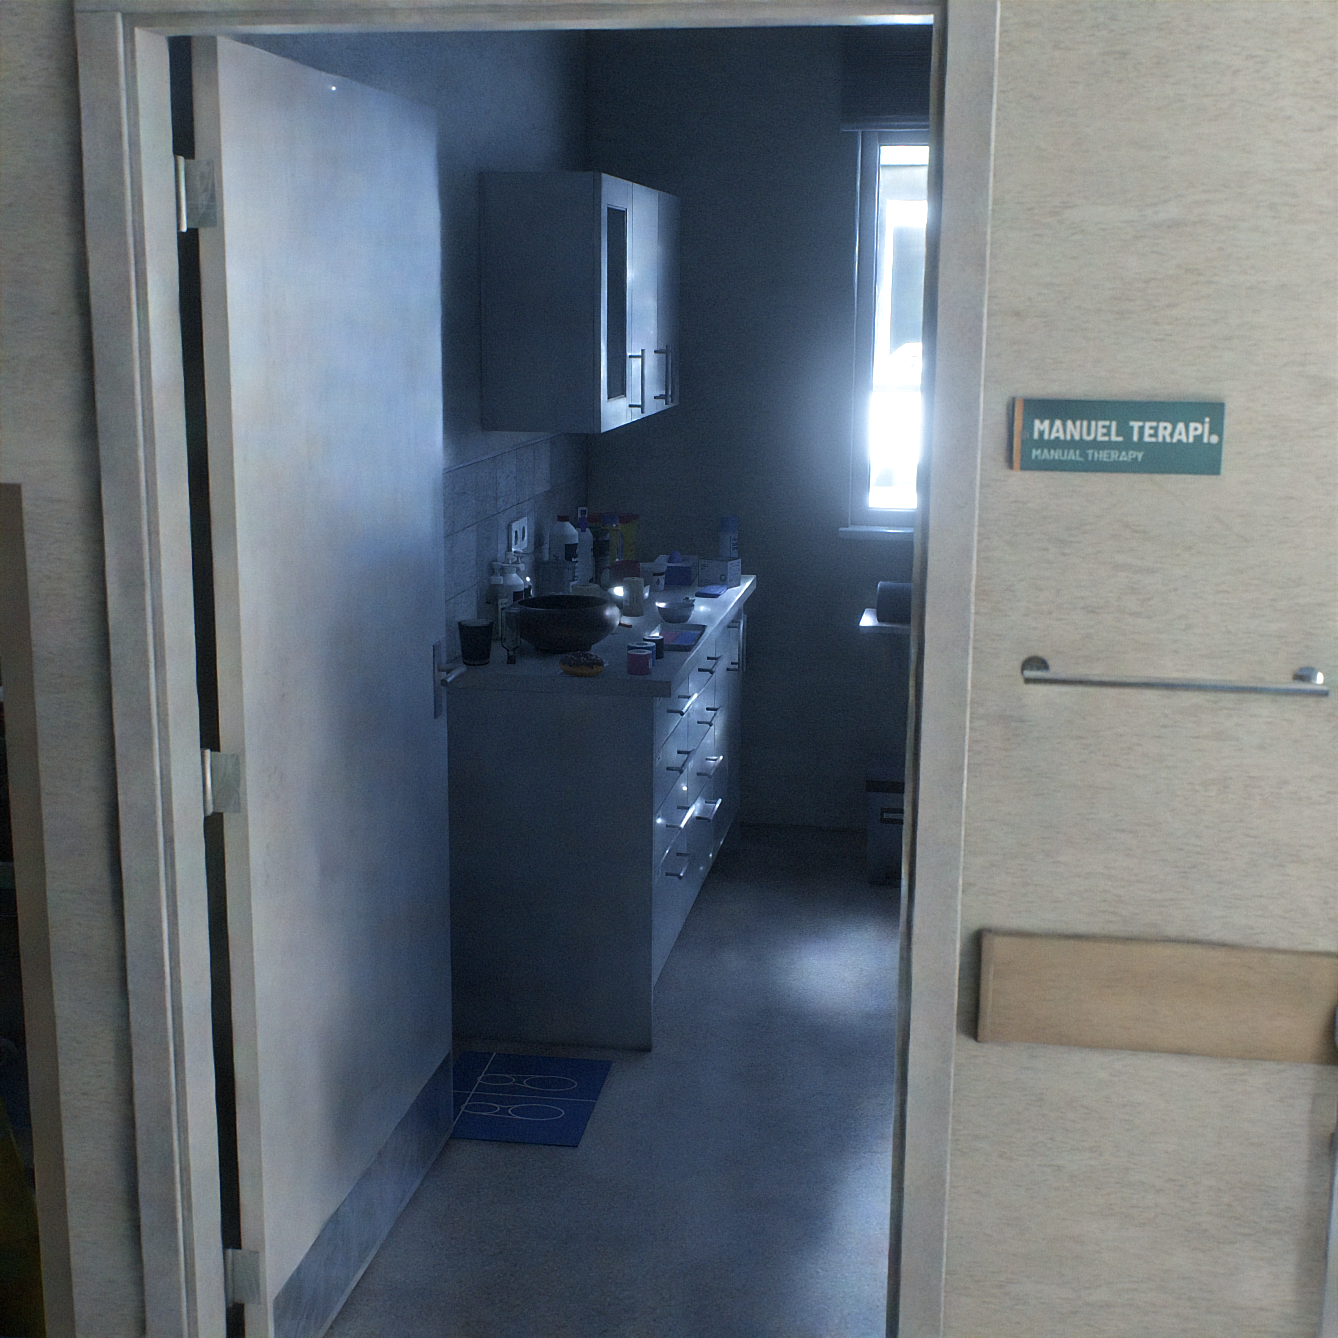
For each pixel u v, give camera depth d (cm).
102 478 246.0
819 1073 420.7
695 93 546.0
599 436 571.8
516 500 486.8
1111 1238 244.9
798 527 567.0
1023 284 222.1
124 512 246.4
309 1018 298.8
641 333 494.1
